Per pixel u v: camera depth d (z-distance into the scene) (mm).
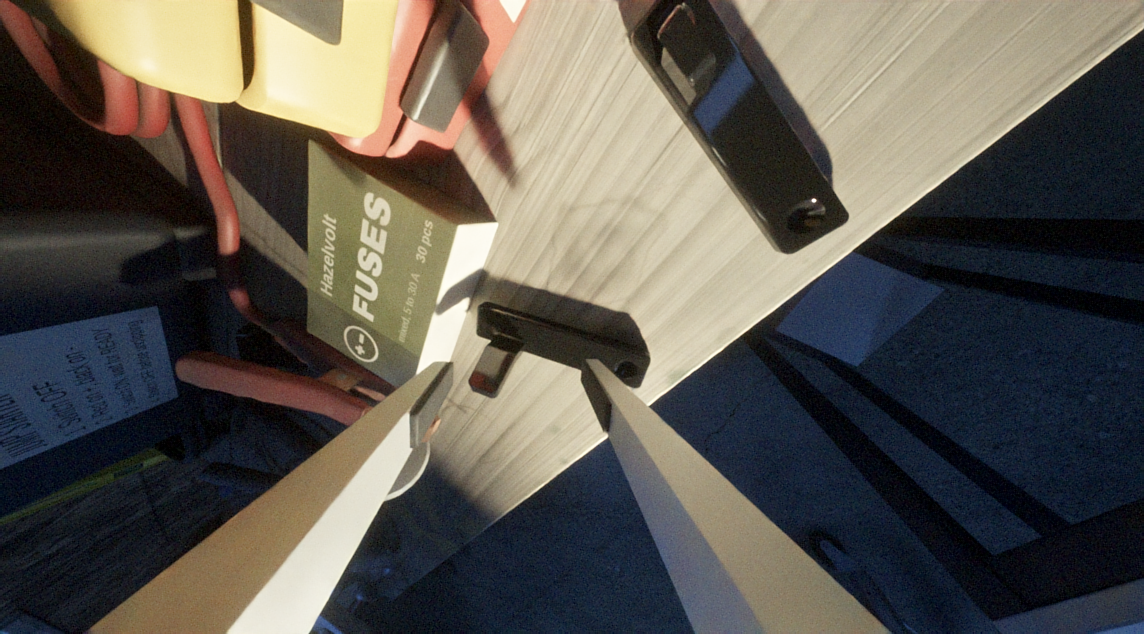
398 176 105
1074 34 63
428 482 218
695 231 99
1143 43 578
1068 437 869
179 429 229
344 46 54
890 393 963
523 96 98
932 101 73
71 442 172
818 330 664
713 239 99
